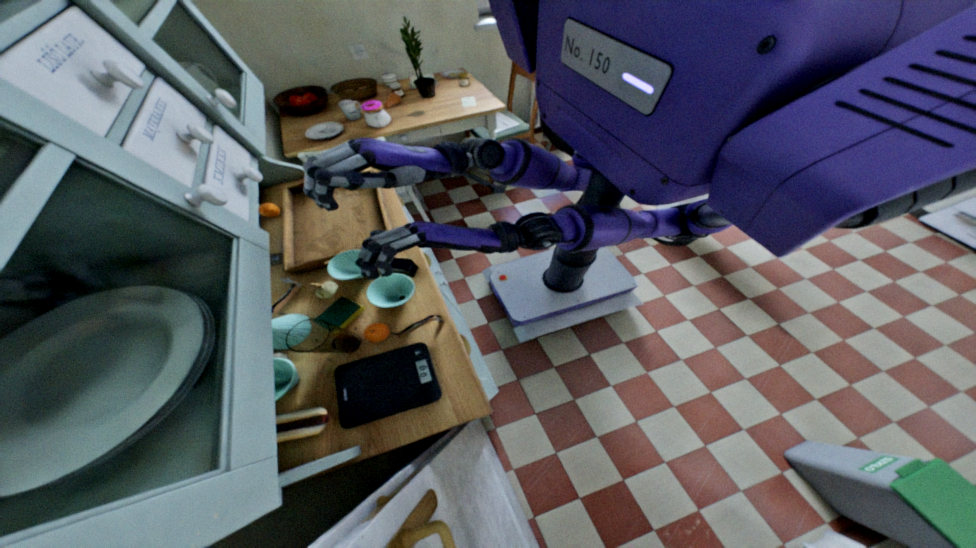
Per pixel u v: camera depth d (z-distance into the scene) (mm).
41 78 262
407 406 593
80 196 305
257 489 249
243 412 271
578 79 482
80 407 289
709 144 329
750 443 1204
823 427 1222
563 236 599
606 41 389
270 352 340
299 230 916
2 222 183
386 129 1482
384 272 506
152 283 396
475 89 1681
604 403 1322
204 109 481
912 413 1232
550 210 2048
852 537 1001
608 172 525
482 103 1581
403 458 1150
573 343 1490
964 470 1117
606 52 397
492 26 1692
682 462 1181
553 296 1362
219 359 292
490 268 1597
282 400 630
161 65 416
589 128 518
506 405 1340
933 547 798
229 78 740
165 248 405
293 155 1424
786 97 269
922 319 1458
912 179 190
